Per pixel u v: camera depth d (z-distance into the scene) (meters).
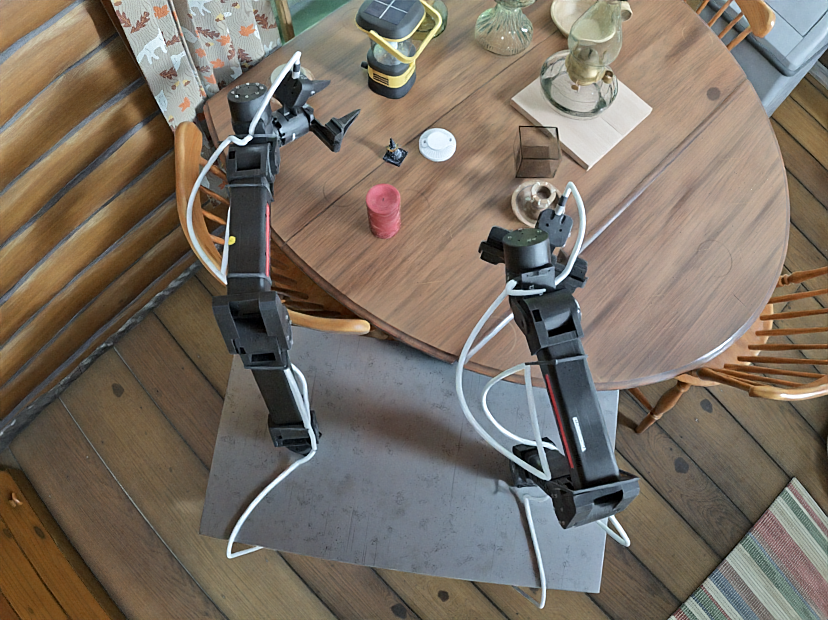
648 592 1.685
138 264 1.707
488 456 1.161
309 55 1.323
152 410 1.826
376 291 1.164
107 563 1.685
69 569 1.574
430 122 1.273
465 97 1.293
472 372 1.207
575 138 1.245
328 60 1.319
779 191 1.245
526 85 1.306
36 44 0.935
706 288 1.175
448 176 1.236
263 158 0.867
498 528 1.121
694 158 1.262
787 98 2.212
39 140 1.099
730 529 1.738
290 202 1.215
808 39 1.419
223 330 0.812
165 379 1.855
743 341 1.450
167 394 1.841
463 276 1.174
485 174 1.238
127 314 1.836
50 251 1.375
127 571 1.681
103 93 1.144
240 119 0.886
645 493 1.772
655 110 1.295
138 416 1.819
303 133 0.981
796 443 1.815
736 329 1.152
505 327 1.146
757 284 1.180
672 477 1.785
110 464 1.774
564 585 1.090
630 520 1.749
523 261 0.800
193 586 1.677
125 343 1.886
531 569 1.099
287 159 1.244
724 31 1.415
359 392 1.193
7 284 1.315
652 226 1.212
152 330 1.900
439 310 1.154
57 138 1.141
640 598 1.680
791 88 1.803
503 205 1.219
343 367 1.207
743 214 1.226
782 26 1.450
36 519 1.618
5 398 1.620
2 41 0.872
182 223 1.075
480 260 1.184
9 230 1.203
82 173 1.275
